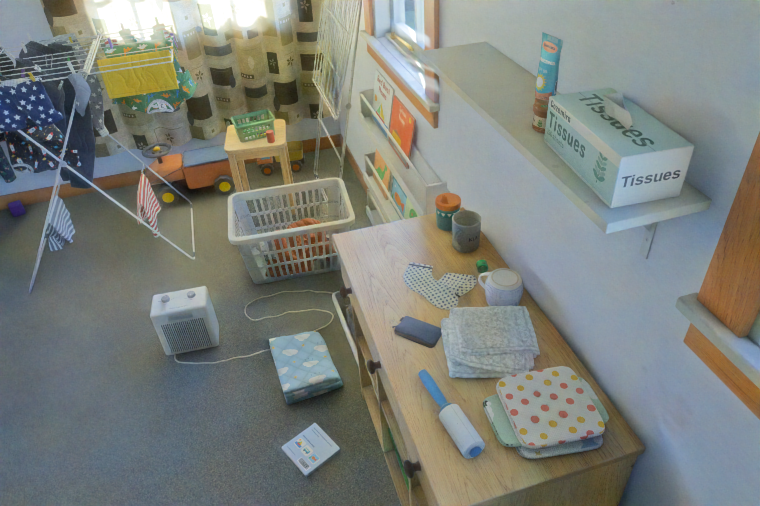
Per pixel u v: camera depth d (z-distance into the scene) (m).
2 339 2.578
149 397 2.274
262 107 3.505
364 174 2.856
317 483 1.945
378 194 2.754
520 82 1.235
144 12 3.010
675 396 1.032
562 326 1.395
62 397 2.296
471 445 1.101
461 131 1.756
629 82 0.971
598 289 1.204
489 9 1.405
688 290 0.941
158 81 2.536
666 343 1.025
